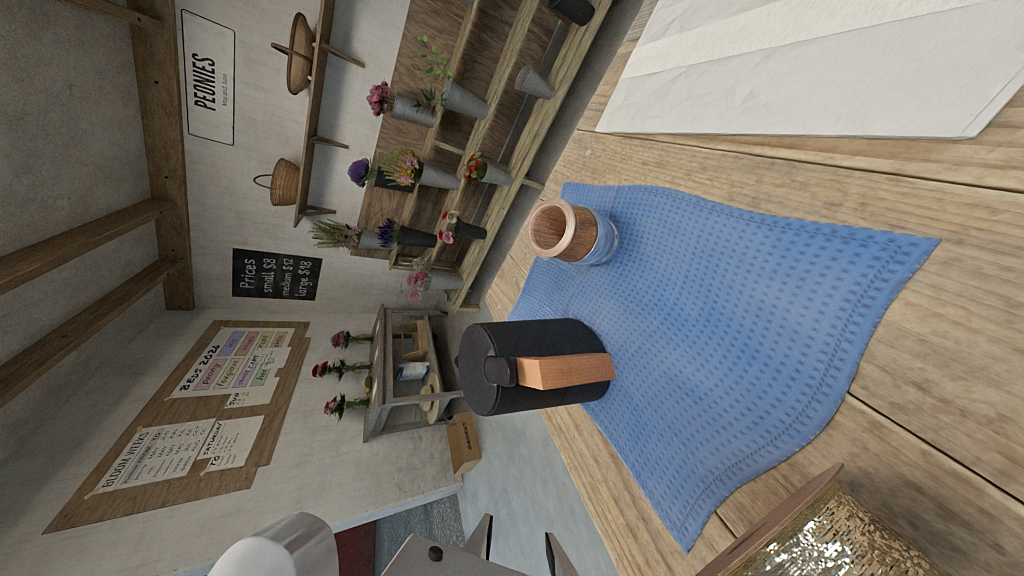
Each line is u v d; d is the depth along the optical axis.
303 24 1.392
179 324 2.089
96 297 1.515
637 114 0.304
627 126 0.312
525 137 1.676
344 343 2.255
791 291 0.176
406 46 1.773
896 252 0.145
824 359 0.158
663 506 0.211
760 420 0.175
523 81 1.491
